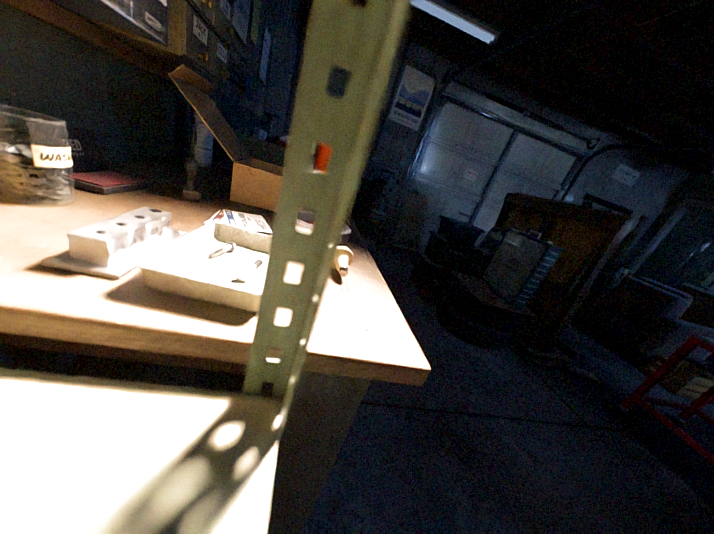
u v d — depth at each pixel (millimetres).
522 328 2536
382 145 3594
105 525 135
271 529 439
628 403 1766
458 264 2766
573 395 1905
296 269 382
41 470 146
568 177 4059
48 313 192
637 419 1873
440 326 2248
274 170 795
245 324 244
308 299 192
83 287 224
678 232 4382
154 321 214
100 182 421
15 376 184
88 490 145
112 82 560
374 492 942
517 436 1387
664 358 2538
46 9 382
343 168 155
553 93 3614
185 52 491
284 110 2220
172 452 172
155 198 470
